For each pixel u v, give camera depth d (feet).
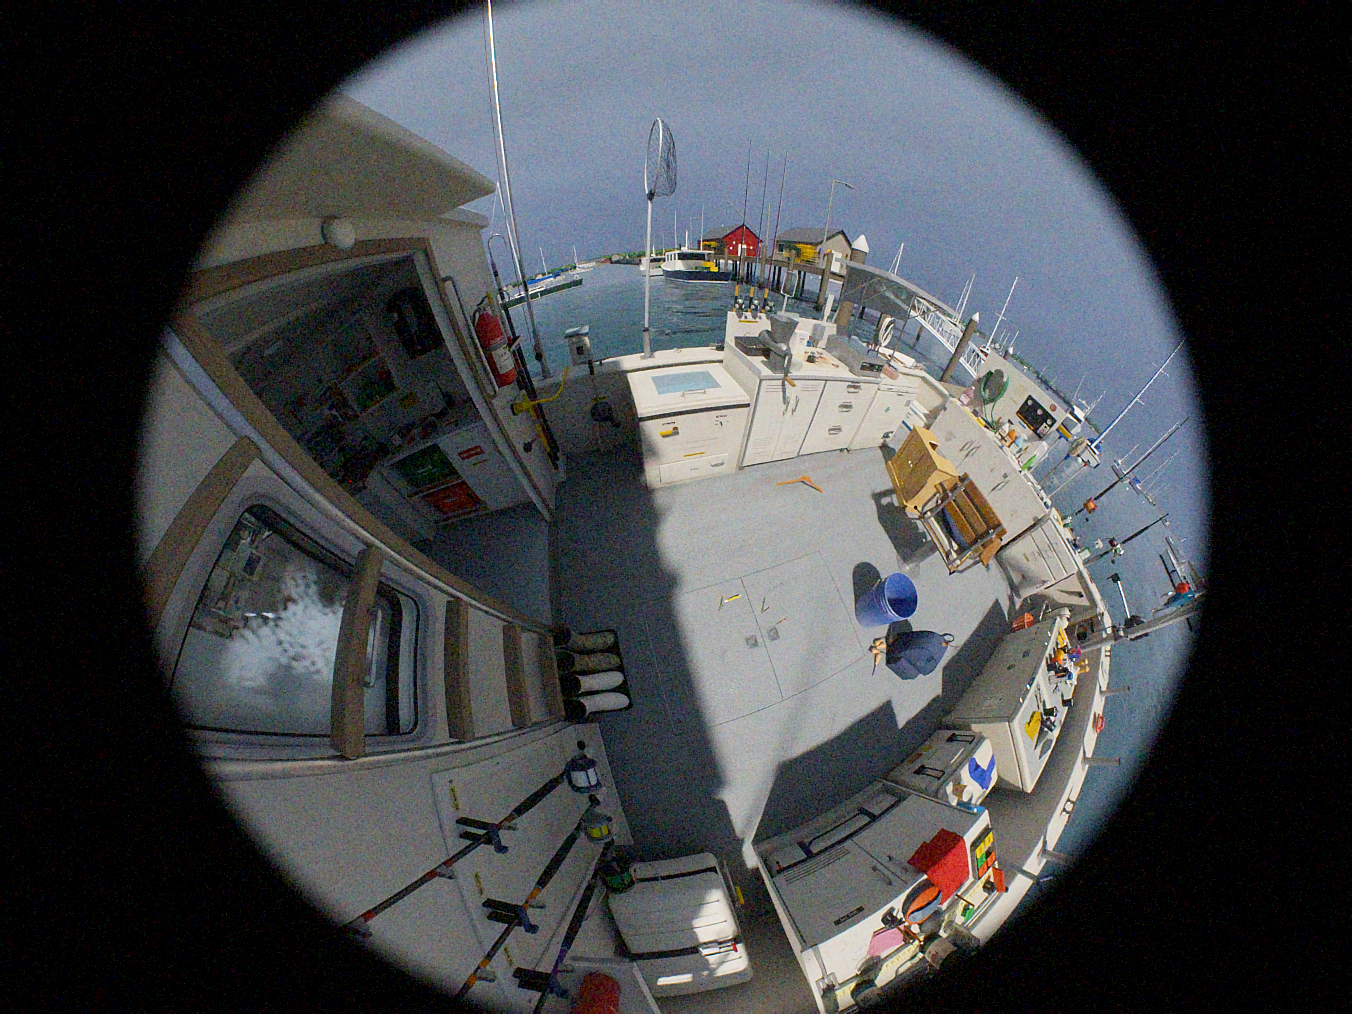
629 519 6.214
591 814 1.649
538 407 5.633
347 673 0.430
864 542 5.638
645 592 5.189
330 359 1.840
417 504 5.110
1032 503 3.112
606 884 0.895
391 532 1.304
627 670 4.259
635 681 4.135
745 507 6.354
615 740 3.422
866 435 7.043
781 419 5.765
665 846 2.027
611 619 4.851
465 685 1.237
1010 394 3.629
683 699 3.926
